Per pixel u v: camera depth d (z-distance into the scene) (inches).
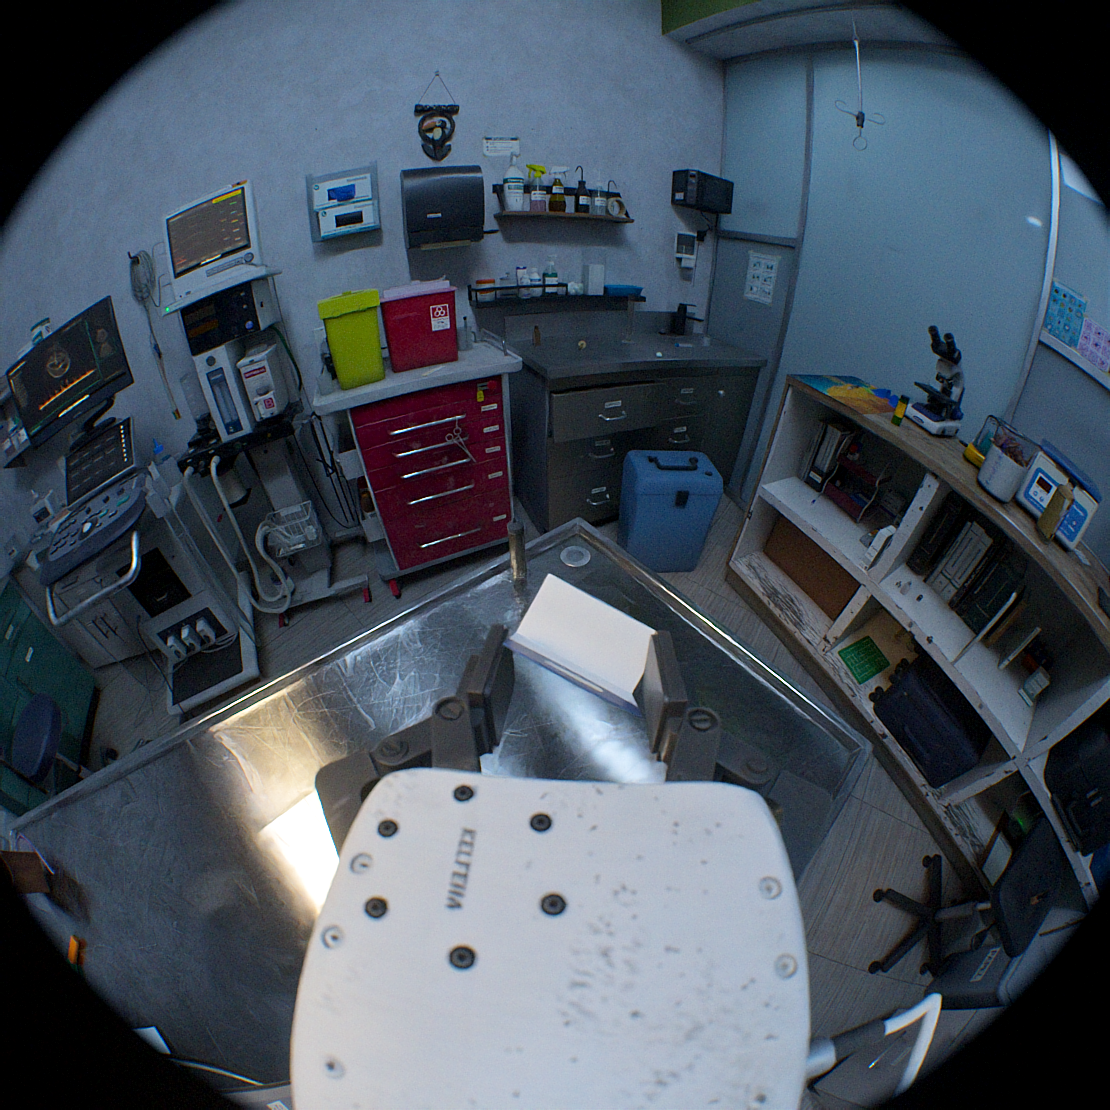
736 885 2.09
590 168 50.61
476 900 2.05
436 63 28.01
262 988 6.16
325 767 3.66
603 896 2.11
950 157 16.75
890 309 41.67
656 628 22.72
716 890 2.07
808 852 2.64
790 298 58.44
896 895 24.98
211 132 19.78
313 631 62.13
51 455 31.83
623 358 59.66
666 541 68.64
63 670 31.90
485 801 2.97
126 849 8.28
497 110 38.10
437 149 39.61
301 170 33.38
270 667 55.61
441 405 51.55
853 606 45.06
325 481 70.35
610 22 26.94
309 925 9.52
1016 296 20.62
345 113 29.46
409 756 3.91
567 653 6.26
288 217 37.82
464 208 43.14
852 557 44.57
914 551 41.78
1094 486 14.91
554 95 38.29
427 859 2.36
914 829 33.23
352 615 65.39
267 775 14.59
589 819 2.80
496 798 3.01
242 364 38.08
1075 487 16.54
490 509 66.65
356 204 39.97
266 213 35.44
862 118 20.11
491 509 66.75
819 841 12.27
